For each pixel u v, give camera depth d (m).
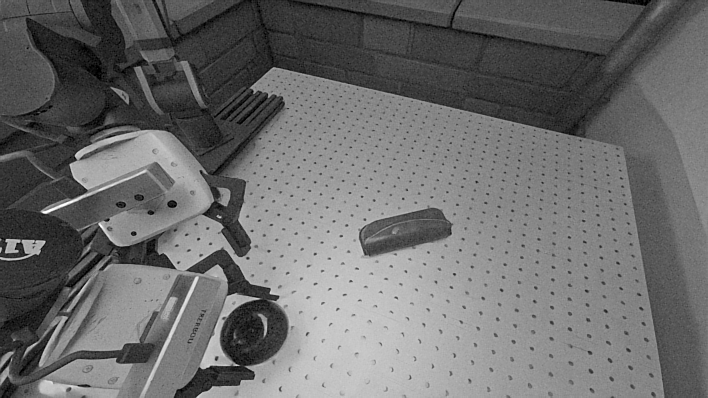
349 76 1.663
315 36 1.527
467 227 0.548
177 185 0.283
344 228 0.543
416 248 0.521
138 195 0.232
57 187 0.223
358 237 0.532
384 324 0.444
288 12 1.471
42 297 0.187
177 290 0.226
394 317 0.450
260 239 0.527
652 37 0.911
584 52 1.154
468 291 0.475
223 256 0.315
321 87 0.809
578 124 1.270
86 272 0.474
